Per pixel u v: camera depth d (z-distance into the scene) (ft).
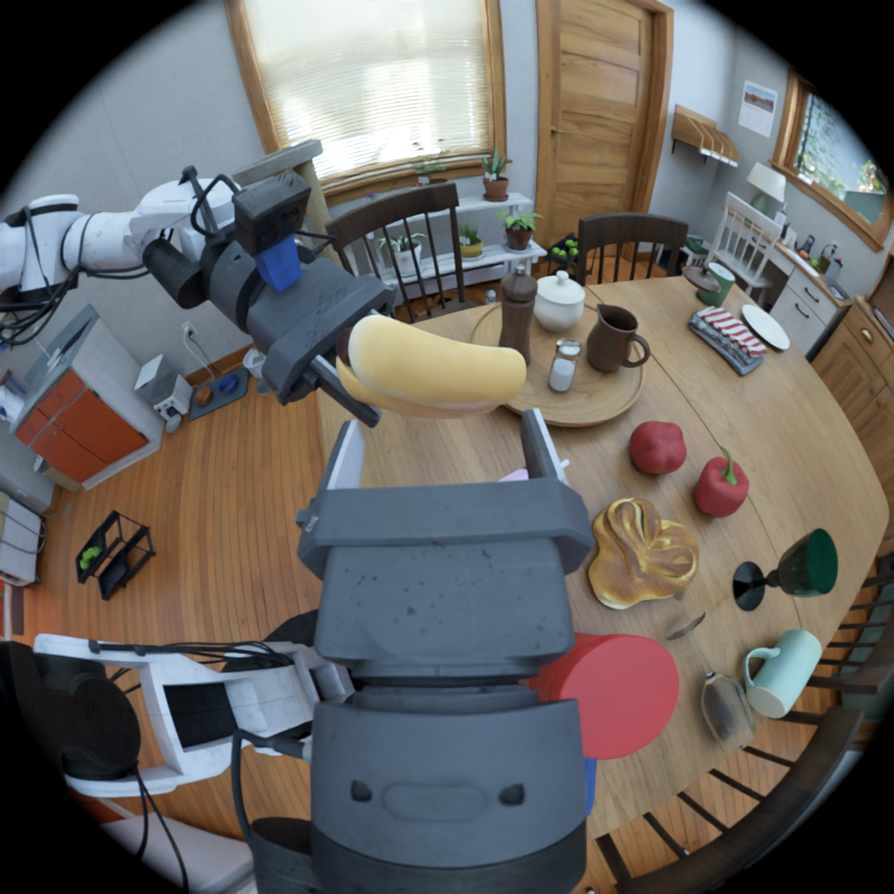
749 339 1.644
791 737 1.466
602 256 2.275
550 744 0.182
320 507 0.388
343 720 0.196
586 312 1.823
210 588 3.568
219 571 3.694
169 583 3.590
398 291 5.666
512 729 0.182
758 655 0.818
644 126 3.642
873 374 2.046
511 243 4.399
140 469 4.726
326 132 3.040
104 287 3.026
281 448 4.616
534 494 0.381
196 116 1.840
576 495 0.413
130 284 3.333
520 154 4.017
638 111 3.336
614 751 0.489
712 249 4.808
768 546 1.095
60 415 3.026
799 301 3.221
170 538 3.967
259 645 1.404
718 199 4.745
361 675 0.264
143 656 0.639
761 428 1.424
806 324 3.254
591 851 1.483
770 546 1.092
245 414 5.050
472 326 1.778
